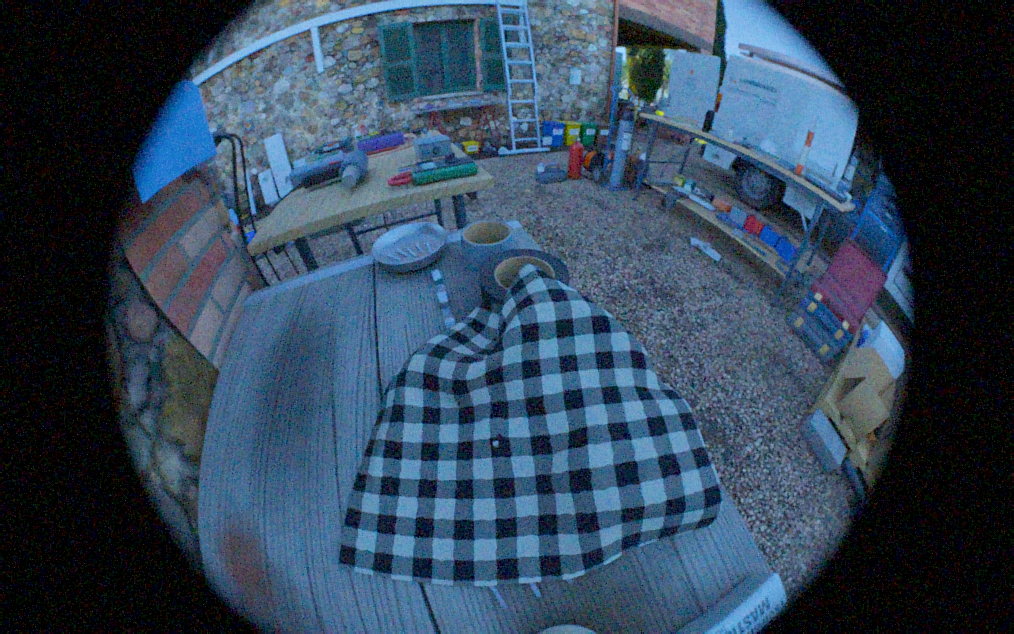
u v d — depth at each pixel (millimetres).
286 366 316
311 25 1773
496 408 257
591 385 243
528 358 260
